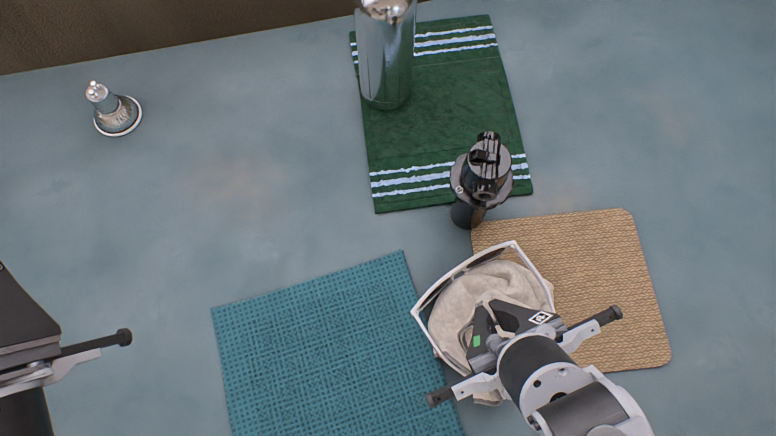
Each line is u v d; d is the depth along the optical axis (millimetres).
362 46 600
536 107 716
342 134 701
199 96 720
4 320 312
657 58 743
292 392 589
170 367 600
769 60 741
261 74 733
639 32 758
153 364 601
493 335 445
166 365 600
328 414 581
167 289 630
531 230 652
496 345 434
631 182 678
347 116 711
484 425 579
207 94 722
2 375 292
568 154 692
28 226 656
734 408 586
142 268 639
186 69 735
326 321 615
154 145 695
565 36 755
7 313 314
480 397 553
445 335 589
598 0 777
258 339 608
